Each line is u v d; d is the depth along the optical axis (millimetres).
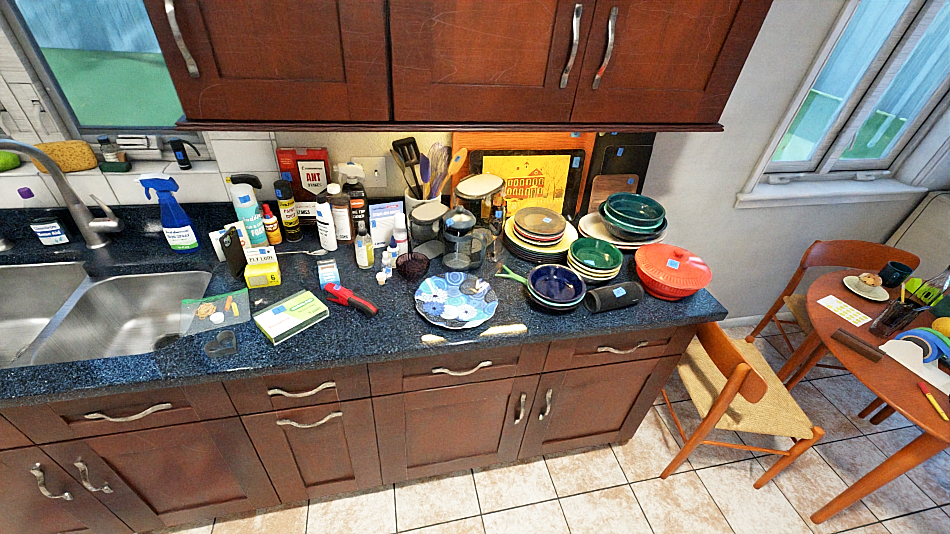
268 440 1229
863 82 1794
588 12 968
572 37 995
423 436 1425
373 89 970
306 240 1416
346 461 1415
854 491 1523
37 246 1278
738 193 1877
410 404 1275
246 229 1279
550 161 1535
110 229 1269
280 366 1005
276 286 1220
